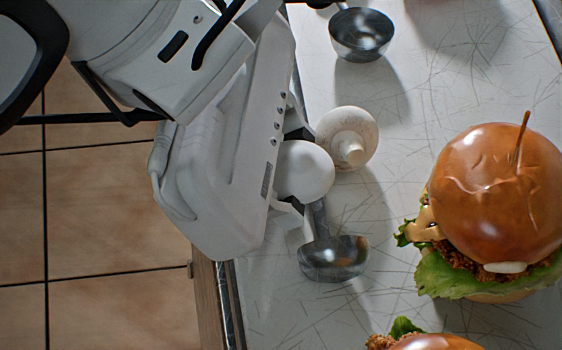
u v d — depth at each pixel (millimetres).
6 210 1887
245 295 709
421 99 831
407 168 785
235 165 640
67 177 1940
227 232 621
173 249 1845
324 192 712
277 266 725
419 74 848
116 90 612
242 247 630
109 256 1831
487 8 902
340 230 746
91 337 1727
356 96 830
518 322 702
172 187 605
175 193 606
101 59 596
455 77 848
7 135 2000
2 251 1830
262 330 692
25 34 553
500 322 702
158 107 577
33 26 553
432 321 701
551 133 812
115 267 1817
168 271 1816
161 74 579
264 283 715
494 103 831
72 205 1899
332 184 773
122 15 581
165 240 1857
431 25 886
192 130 627
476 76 849
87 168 1956
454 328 698
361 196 766
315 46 865
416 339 598
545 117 823
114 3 578
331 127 757
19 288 1783
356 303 708
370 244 739
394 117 817
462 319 702
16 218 1877
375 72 848
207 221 617
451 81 845
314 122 811
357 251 682
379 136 804
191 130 628
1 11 541
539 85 845
